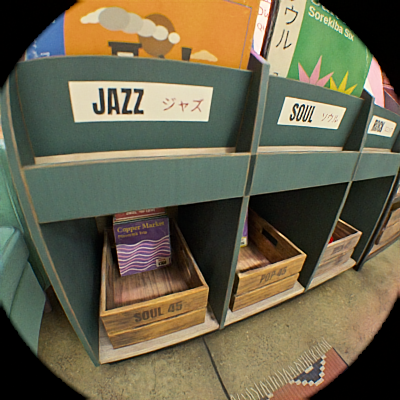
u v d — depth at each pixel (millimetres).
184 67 259
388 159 537
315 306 725
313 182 426
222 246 472
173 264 731
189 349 578
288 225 718
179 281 663
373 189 698
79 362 502
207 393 468
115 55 222
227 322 556
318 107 381
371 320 640
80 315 369
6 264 324
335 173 446
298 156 376
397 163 580
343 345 571
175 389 474
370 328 608
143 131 293
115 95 249
